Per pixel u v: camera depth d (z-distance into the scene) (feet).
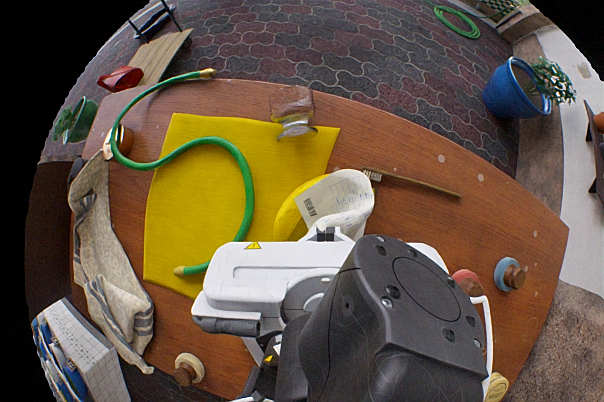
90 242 0.972
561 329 1.312
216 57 2.924
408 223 1.167
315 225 0.834
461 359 0.177
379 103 3.423
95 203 0.914
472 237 1.211
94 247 0.994
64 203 0.837
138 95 0.850
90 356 2.730
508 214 1.206
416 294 0.228
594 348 0.836
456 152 1.115
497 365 1.426
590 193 1.867
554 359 1.266
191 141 0.949
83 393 1.894
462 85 3.407
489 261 1.249
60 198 0.748
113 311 1.037
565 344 1.199
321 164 1.077
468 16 2.908
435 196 1.152
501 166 3.775
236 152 0.989
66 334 2.388
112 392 3.196
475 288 1.097
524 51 2.652
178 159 0.996
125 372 3.958
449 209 1.171
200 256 1.107
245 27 2.809
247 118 1.002
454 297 0.271
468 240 1.212
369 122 1.058
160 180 1.004
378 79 3.325
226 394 1.278
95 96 2.290
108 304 1.039
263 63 3.088
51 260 0.724
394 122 1.065
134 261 1.071
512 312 1.342
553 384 1.151
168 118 0.938
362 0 2.822
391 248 0.289
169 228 1.061
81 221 0.871
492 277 1.271
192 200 1.050
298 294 0.526
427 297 0.235
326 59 3.179
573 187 2.273
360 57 3.208
